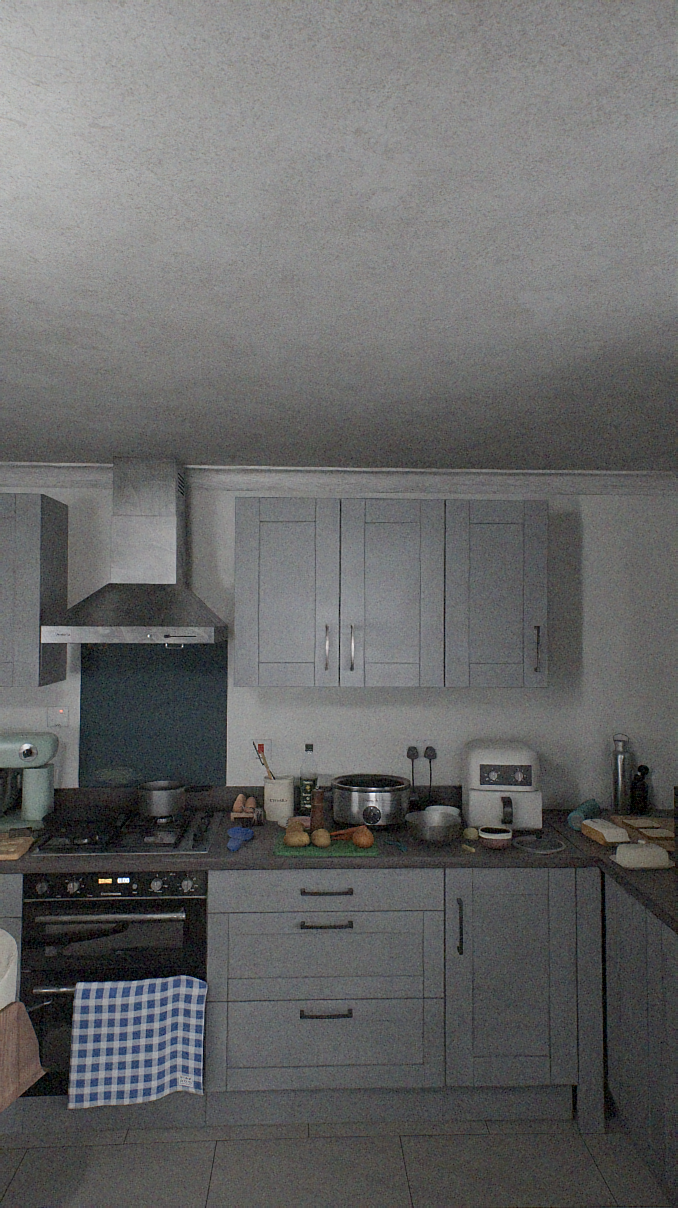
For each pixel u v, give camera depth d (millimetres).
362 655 2841
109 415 2308
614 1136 2551
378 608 2858
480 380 1941
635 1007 2336
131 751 3107
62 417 2338
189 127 948
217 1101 2574
